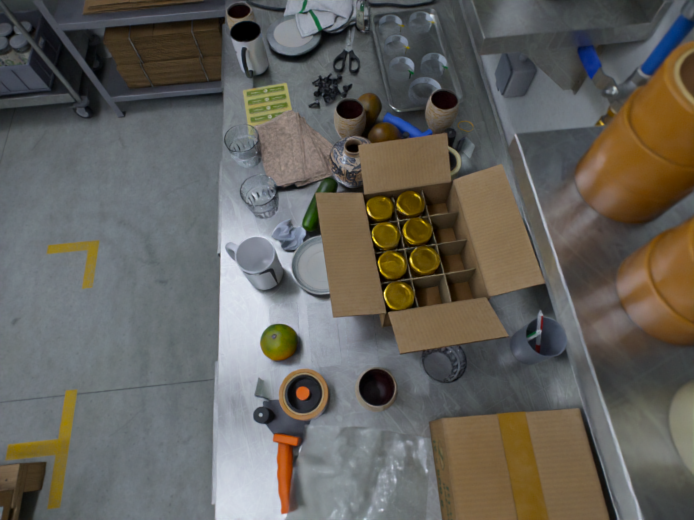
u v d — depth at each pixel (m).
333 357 0.909
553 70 0.718
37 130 2.306
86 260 1.988
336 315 0.810
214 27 1.980
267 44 1.291
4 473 1.503
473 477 0.677
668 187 0.379
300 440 0.826
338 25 1.272
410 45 1.271
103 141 2.266
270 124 1.116
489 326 0.786
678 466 0.352
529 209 0.475
